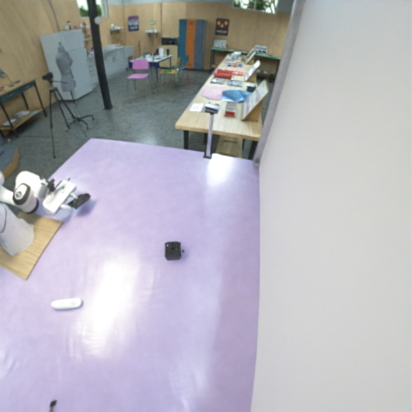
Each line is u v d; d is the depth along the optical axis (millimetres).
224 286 728
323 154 413
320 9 437
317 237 384
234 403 461
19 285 620
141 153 1278
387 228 204
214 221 937
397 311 156
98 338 557
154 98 4164
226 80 2550
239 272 771
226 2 4830
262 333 570
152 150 1310
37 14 2763
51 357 478
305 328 340
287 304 452
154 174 1139
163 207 973
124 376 489
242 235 894
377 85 233
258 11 4891
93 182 1058
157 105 3870
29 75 3061
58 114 3525
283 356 389
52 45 3023
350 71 310
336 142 361
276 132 913
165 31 5787
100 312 618
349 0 294
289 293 457
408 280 154
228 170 1215
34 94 3387
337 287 281
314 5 483
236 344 590
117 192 1019
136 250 801
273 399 352
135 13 5300
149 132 3048
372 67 241
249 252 836
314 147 466
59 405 397
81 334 555
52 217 870
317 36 472
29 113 3084
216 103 1784
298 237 479
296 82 674
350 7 290
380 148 232
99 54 2834
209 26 5519
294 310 408
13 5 2456
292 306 423
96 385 453
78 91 4013
